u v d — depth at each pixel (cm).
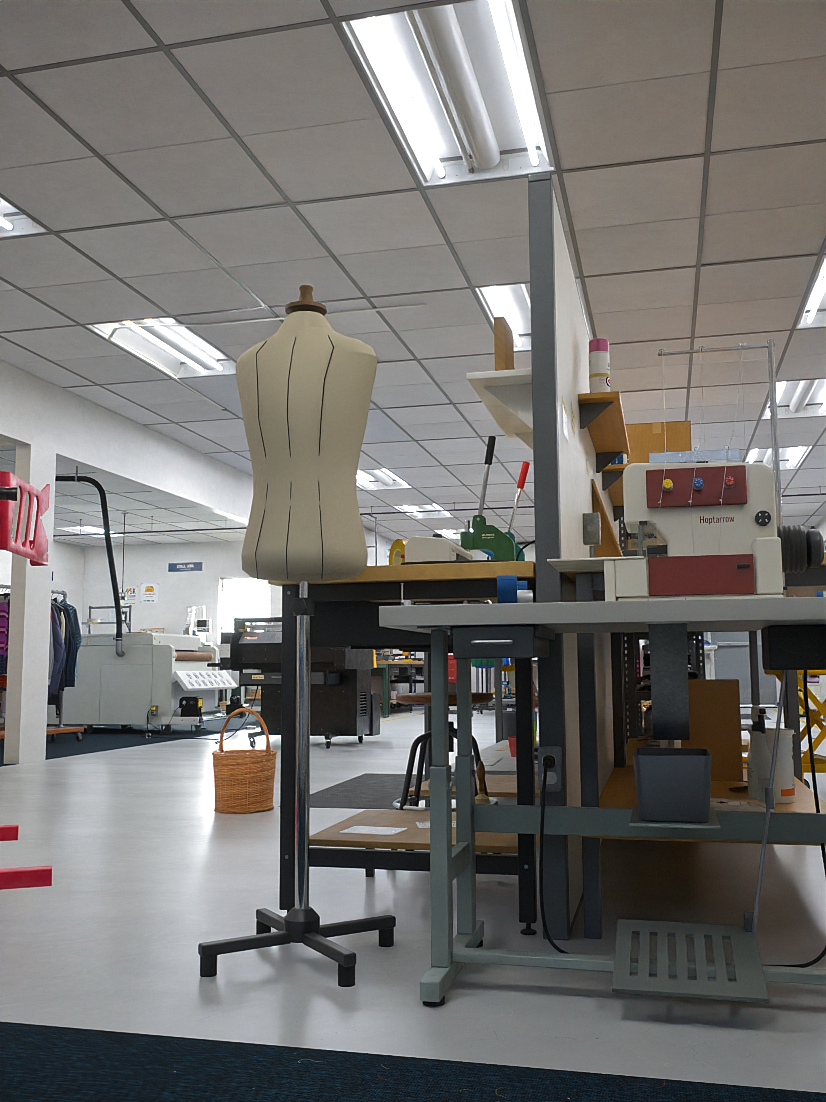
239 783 454.5
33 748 717.6
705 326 636.0
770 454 1044.9
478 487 1200.1
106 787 557.9
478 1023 184.2
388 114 390.8
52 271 542.1
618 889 294.5
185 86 371.2
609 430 366.0
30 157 421.7
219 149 416.3
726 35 342.8
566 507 272.6
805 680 219.4
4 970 218.5
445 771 205.6
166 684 1006.7
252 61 356.0
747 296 584.8
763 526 204.9
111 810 466.5
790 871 318.8
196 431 908.4
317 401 228.6
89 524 1484.4
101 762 709.1
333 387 229.7
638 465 212.2
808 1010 190.1
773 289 574.2
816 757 528.4
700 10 329.9
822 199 464.6
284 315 612.8
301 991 203.1
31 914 268.5
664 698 202.4
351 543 228.2
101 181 442.8
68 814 454.3
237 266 537.0
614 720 398.8
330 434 229.3
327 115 391.0
